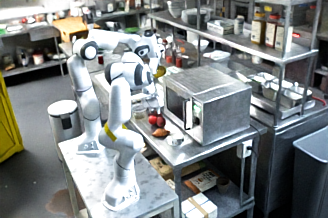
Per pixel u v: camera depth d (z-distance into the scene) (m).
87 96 2.035
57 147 3.528
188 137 2.164
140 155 2.119
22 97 5.221
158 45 2.269
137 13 6.197
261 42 2.256
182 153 2.009
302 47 2.154
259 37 2.237
